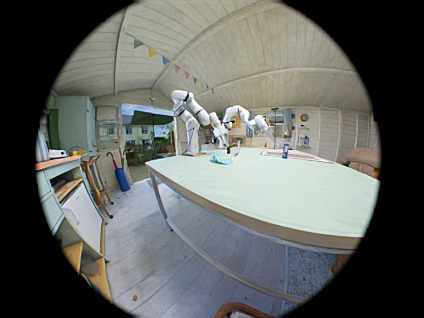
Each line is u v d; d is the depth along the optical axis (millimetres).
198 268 342
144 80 1117
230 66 964
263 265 300
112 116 996
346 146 610
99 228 326
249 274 267
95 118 755
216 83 1382
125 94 1107
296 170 249
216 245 522
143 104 1467
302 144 1247
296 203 103
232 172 288
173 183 238
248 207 122
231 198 151
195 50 754
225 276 282
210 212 174
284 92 1075
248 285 150
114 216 626
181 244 522
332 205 61
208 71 1130
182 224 738
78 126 400
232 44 604
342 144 680
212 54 804
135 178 1824
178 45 618
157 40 425
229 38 529
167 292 160
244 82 1211
